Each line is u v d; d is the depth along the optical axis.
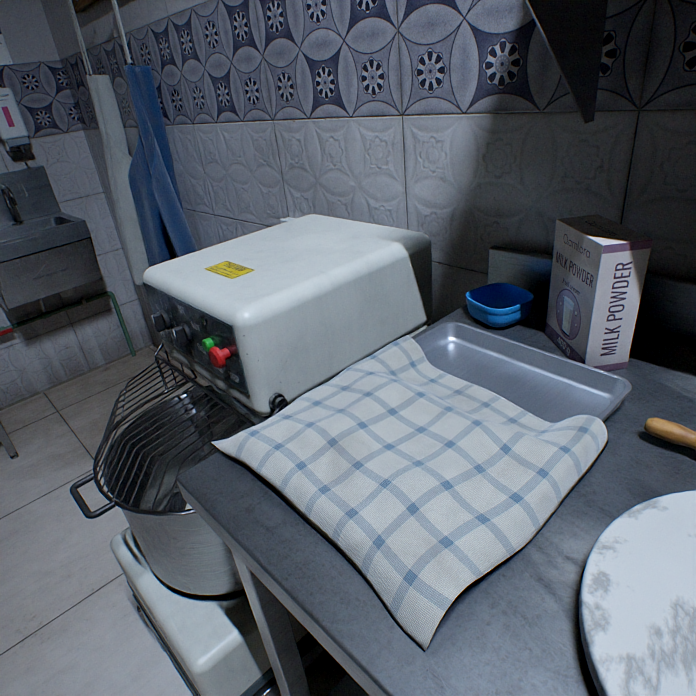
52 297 2.492
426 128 0.960
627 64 0.676
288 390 0.812
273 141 1.324
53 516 1.786
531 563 0.445
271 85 1.236
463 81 0.863
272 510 0.535
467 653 0.382
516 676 0.364
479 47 0.817
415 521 0.450
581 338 0.685
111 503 0.804
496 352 0.758
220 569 0.877
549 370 0.697
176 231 1.788
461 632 0.397
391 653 0.389
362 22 0.963
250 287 0.793
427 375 0.723
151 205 1.855
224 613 0.920
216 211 1.715
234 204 1.608
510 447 0.523
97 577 1.534
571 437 0.535
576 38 0.622
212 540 0.838
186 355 0.942
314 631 0.434
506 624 0.399
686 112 0.650
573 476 0.508
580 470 0.515
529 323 0.840
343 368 0.890
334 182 1.217
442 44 0.862
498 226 0.935
